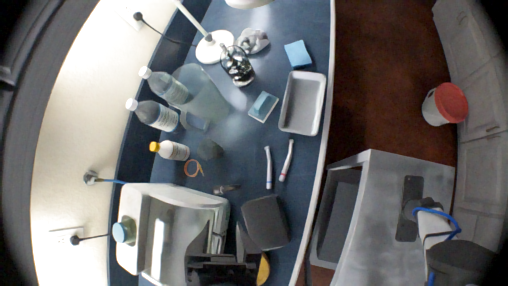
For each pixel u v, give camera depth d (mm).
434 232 182
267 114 526
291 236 452
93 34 322
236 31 644
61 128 302
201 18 709
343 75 1337
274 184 493
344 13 1438
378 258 378
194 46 692
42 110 118
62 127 305
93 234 401
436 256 110
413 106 1125
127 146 503
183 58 675
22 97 92
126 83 472
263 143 524
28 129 104
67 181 328
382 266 369
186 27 638
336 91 1331
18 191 93
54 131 285
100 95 396
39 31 83
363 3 1400
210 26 694
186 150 568
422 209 263
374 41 1306
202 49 642
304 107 509
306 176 473
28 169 107
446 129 1005
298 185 474
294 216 461
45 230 254
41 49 98
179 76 678
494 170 512
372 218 408
